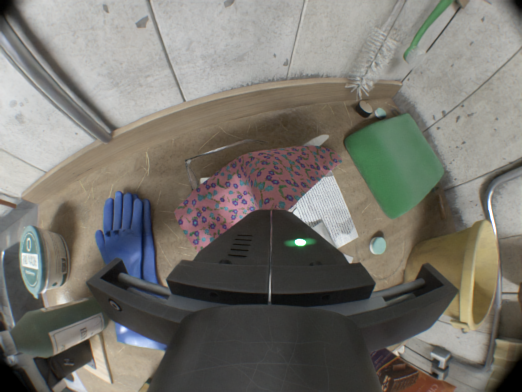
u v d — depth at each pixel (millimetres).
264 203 142
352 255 254
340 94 342
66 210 229
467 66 146
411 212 289
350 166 310
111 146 235
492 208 165
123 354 152
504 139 116
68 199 238
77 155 204
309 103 348
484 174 192
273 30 180
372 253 257
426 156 271
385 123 291
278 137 318
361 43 222
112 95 171
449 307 116
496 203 158
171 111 241
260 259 66
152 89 202
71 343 74
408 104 374
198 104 250
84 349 115
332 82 296
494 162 155
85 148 209
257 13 149
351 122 351
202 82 232
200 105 254
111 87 159
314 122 339
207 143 304
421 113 342
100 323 148
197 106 253
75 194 244
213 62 205
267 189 152
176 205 262
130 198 240
